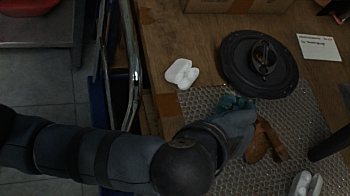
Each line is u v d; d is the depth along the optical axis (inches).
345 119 30.19
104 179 14.44
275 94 26.55
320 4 35.60
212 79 28.74
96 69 49.38
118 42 58.81
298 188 24.66
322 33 34.69
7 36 52.20
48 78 59.37
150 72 27.74
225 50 27.61
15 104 55.86
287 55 28.85
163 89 27.14
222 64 26.88
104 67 41.33
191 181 13.02
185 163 13.10
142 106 53.30
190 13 31.49
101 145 14.67
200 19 31.57
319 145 26.02
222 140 15.52
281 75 27.78
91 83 53.44
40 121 16.79
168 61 28.51
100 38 43.14
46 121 17.12
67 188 51.79
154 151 13.93
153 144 14.02
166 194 13.41
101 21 40.99
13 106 55.63
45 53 61.47
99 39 43.23
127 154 14.10
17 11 52.37
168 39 29.59
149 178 14.10
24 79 58.23
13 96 56.40
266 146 26.37
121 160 14.03
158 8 30.96
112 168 14.30
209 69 29.15
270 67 26.80
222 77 29.08
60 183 51.88
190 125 15.85
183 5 30.95
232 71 26.59
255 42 28.91
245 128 18.62
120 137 14.85
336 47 34.12
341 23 35.80
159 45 29.06
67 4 57.67
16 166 16.49
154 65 27.99
